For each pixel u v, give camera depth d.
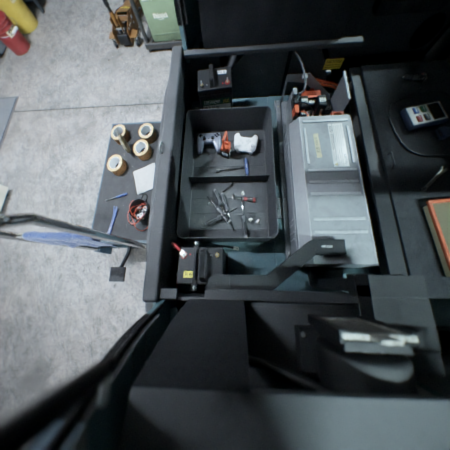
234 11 0.759
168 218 0.683
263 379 0.532
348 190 0.708
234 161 0.987
